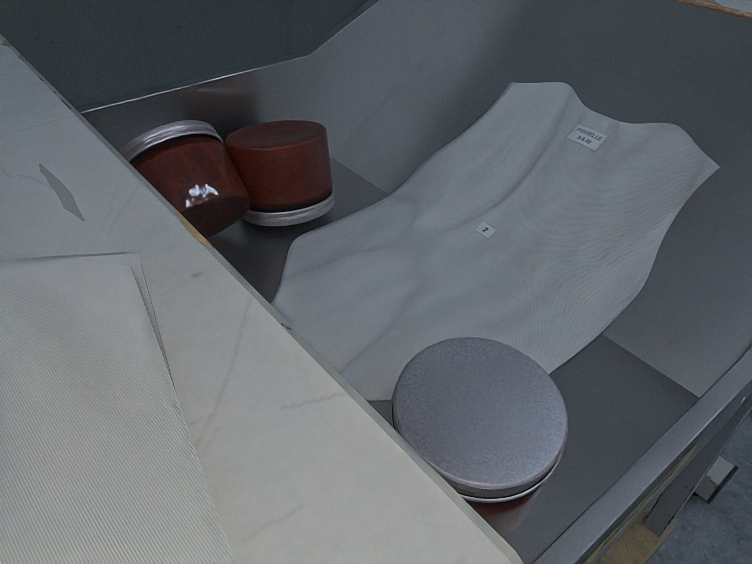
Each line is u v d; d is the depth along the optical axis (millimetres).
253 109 532
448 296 454
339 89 583
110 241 235
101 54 641
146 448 151
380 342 415
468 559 141
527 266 472
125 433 154
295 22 769
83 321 185
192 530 135
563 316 436
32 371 169
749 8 502
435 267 480
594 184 481
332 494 153
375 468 160
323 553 142
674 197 448
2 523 135
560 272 460
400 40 601
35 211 250
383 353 407
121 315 187
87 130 308
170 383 167
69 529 134
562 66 548
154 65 683
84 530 134
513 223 496
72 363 172
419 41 618
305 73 548
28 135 303
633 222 453
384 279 468
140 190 265
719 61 484
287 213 487
